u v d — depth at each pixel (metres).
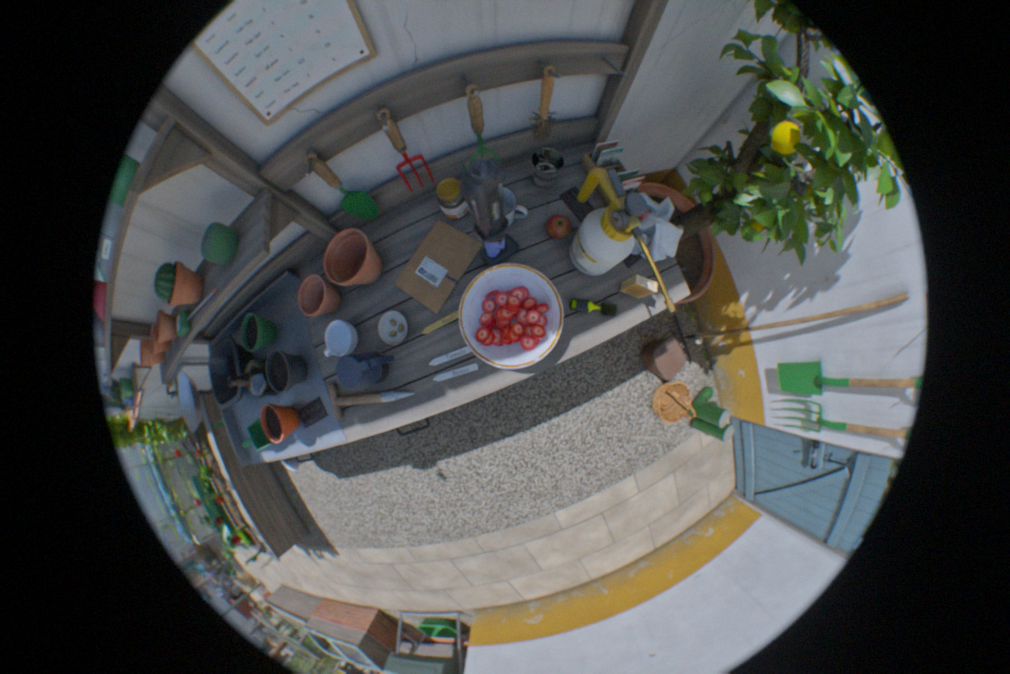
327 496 1.310
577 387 1.429
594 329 0.607
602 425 1.401
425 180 0.590
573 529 1.311
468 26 0.240
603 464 1.371
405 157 0.441
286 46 0.112
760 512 0.876
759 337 0.942
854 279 0.300
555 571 1.258
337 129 0.308
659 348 1.254
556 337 0.537
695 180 0.596
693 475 1.342
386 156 0.477
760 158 0.379
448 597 1.202
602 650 0.500
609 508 1.332
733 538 0.865
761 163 0.386
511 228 0.635
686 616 0.484
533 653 0.614
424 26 0.213
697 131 0.761
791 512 0.573
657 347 1.257
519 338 0.564
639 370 1.439
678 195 1.059
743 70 0.191
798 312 0.646
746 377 1.097
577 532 1.307
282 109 0.208
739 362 1.143
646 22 0.222
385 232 0.635
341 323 0.568
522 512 1.332
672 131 0.743
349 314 0.610
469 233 0.643
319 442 0.564
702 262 1.081
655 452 1.374
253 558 0.547
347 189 0.505
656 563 1.111
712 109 0.595
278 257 0.527
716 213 0.669
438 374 0.594
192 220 0.217
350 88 0.266
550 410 1.414
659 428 1.394
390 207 0.625
